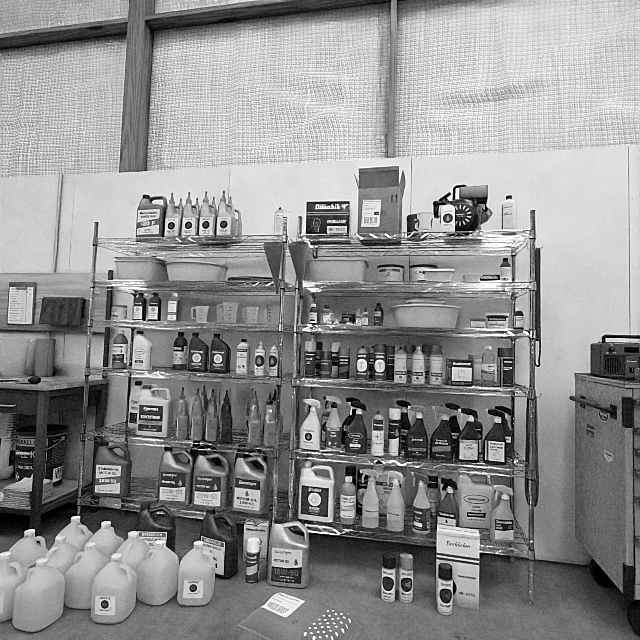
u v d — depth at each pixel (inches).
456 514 89.30
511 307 102.90
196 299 121.01
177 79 131.96
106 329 123.51
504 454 87.82
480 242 97.22
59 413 127.34
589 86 108.98
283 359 115.07
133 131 128.88
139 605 79.06
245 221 119.58
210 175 122.50
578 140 108.29
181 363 110.45
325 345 113.10
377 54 120.36
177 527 112.33
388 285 91.86
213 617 76.32
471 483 94.07
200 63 131.01
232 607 79.36
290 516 93.11
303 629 70.26
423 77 117.49
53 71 141.19
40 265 131.72
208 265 104.48
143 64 130.19
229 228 101.80
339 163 115.36
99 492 104.42
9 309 130.13
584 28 110.26
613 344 89.53
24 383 104.50
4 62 145.56
